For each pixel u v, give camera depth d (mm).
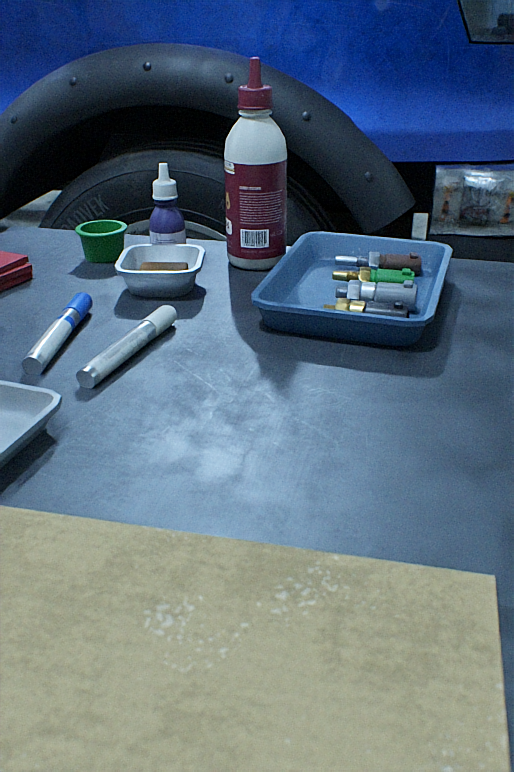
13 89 1652
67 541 416
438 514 440
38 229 922
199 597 378
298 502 451
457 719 316
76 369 601
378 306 641
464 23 1536
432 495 456
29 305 716
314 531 428
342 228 2217
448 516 438
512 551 412
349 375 590
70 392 569
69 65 1569
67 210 1694
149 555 405
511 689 334
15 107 1625
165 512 443
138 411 544
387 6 1414
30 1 1563
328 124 1477
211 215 1620
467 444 504
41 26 1578
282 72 1492
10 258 764
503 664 346
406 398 558
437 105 1490
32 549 410
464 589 382
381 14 1422
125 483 468
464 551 412
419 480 469
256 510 444
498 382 578
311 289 736
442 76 1464
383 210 1515
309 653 347
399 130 1503
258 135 728
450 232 1569
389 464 484
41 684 333
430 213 1580
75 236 897
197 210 1623
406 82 1475
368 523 433
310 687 331
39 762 300
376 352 624
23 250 854
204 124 2027
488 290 741
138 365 607
